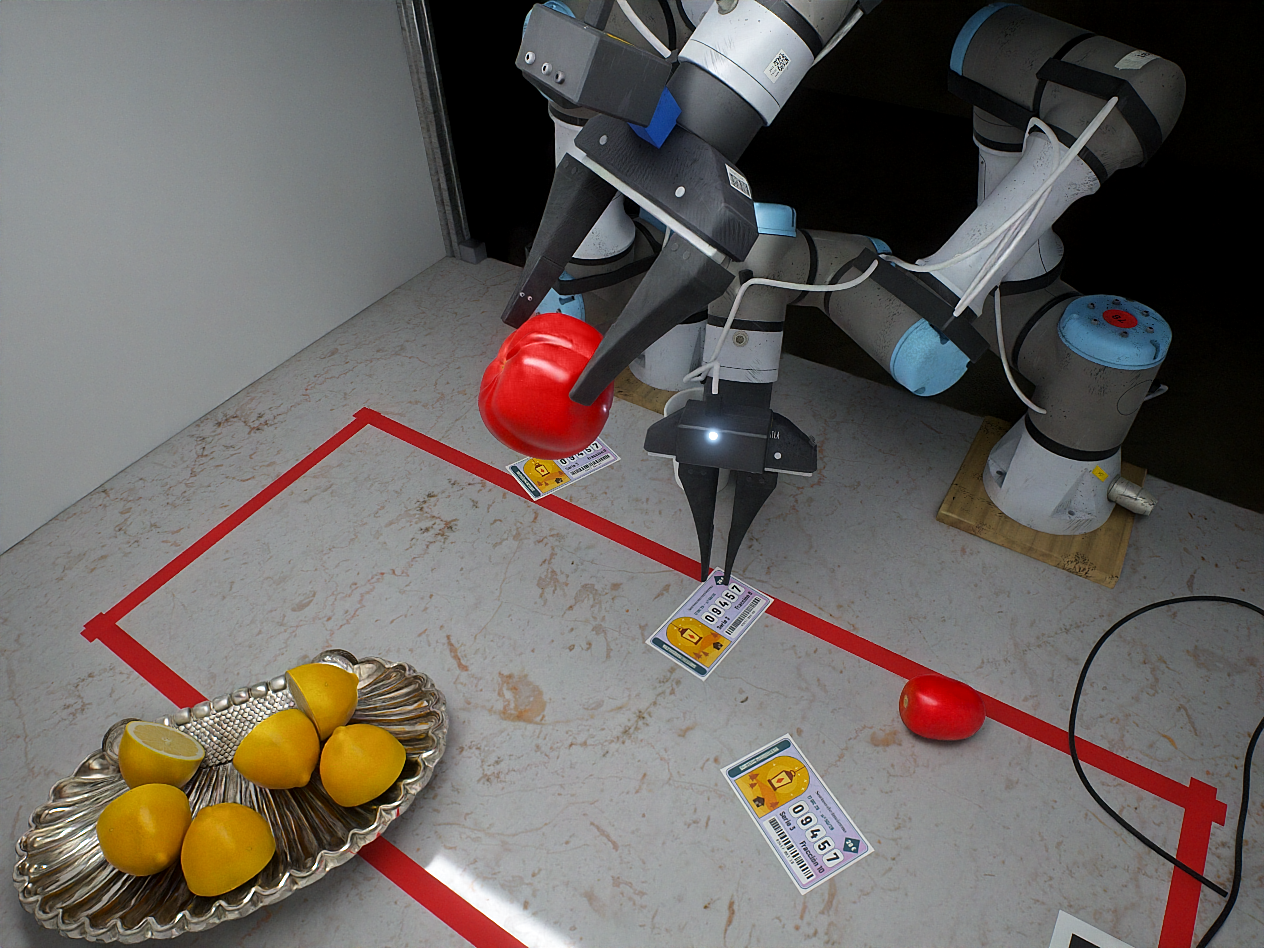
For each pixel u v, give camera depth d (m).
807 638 0.728
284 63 0.902
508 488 0.876
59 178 0.749
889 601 0.754
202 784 0.625
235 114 0.876
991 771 0.632
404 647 0.734
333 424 0.963
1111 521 0.793
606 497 0.862
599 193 0.501
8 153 0.704
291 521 0.851
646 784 0.635
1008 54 0.594
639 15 0.642
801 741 0.657
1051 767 0.632
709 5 0.633
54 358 0.806
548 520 0.841
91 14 0.718
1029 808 0.609
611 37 0.373
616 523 0.835
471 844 0.604
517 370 0.473
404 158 1.104
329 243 1.050
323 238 1.039
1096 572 0.751
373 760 0.585
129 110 0.780
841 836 0.600
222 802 0.614
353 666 0.684
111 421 0.883
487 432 0.944
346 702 0.631
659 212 0.454
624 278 0.813
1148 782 0.618
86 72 0.734
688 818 0.614
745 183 0.437
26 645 0.743
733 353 0.650
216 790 0.621
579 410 0.479
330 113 0.979
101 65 0.743
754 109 0.434
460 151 2.998
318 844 0.563
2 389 0.773
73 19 0.707
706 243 0.427
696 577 0.782
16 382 0.782
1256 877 0.562
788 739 0.658
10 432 0.794
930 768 0.636
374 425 0.959
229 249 0.932
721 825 0.610
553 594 0.772
